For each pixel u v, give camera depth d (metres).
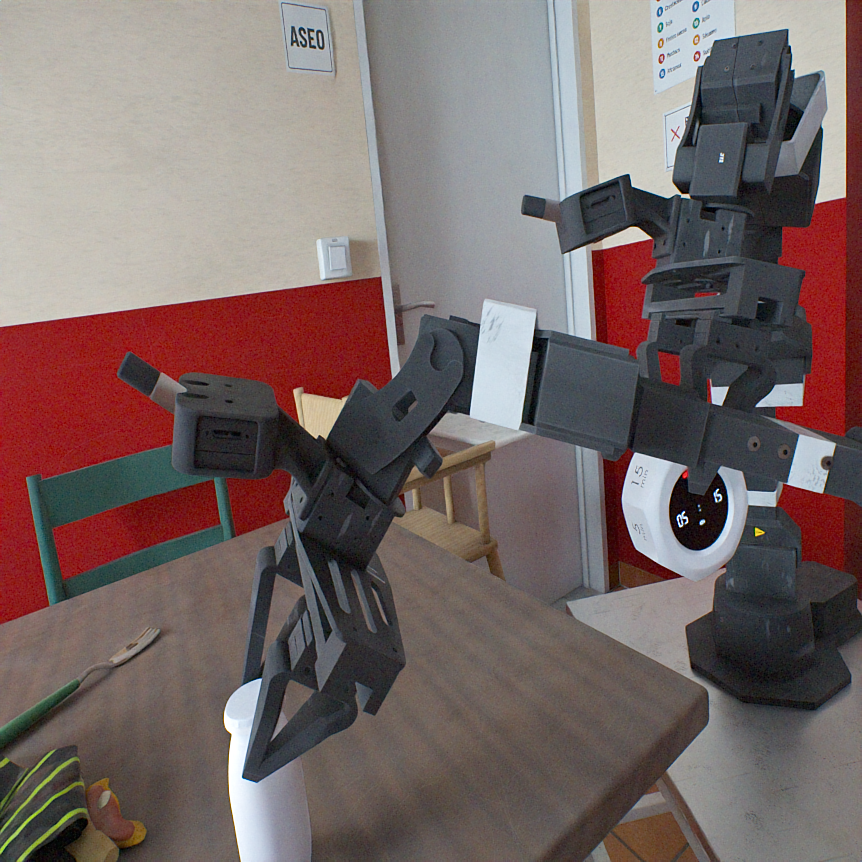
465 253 1.834
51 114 1.096
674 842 1.204
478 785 0.378
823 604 0.772
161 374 0.240
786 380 0.551
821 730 0.645
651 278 0.397
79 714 0.525
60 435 1.138
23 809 0.367
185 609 0.700
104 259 1.163
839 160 1.372
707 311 0.320
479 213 1.857
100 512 1.119
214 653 0.591
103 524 1.192
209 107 1.262
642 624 0.896
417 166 1.709
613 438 0.245
